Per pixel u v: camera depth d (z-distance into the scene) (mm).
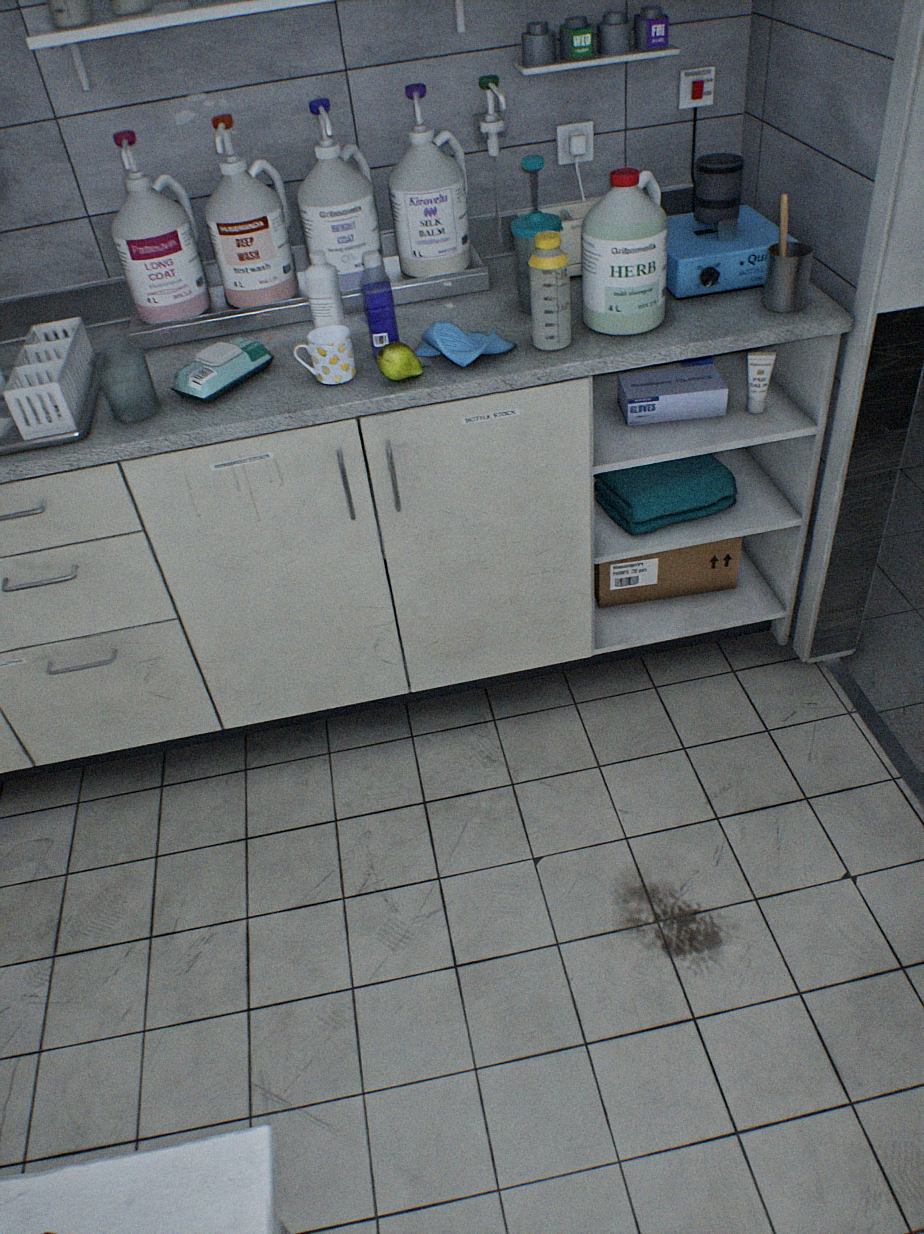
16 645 1928
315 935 1889
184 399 1770
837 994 1685
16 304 2040
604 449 1968
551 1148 1540
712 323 1789
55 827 2165
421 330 1894
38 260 2010
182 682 2074
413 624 2084
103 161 1908
